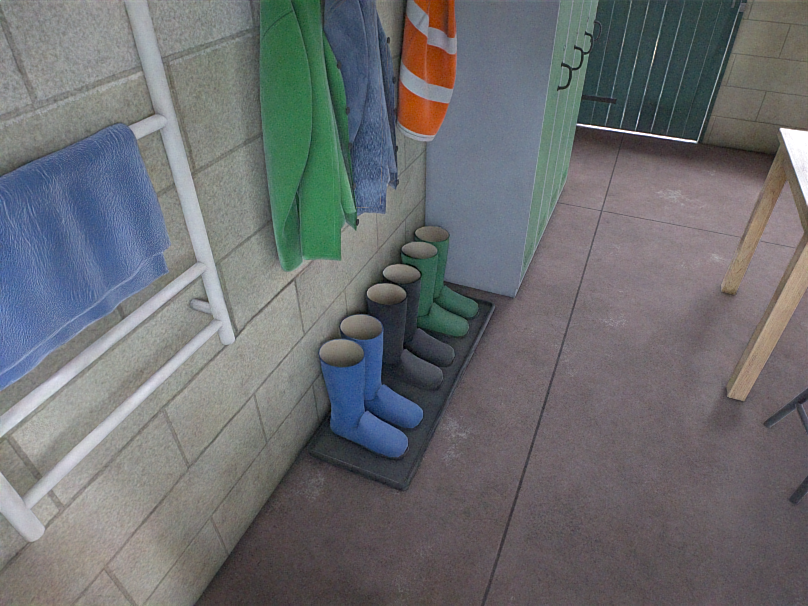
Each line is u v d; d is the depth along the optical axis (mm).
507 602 1406
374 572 1471
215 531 1415
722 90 3636
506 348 2179
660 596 1410
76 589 1003
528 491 1667
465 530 1567
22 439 829
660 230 2907
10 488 738
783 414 1781
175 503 1229
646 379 2038
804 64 3362
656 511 1607
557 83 2047
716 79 3610
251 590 1432
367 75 1257
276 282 1405
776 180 2109
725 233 2882
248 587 1439
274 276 1389
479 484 1688
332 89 1156
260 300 1356
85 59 776
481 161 2122
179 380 1144
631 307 2382
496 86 1930
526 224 2202
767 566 1466
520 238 2251
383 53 1323
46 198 681
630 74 3807
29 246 676
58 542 939
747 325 2281
